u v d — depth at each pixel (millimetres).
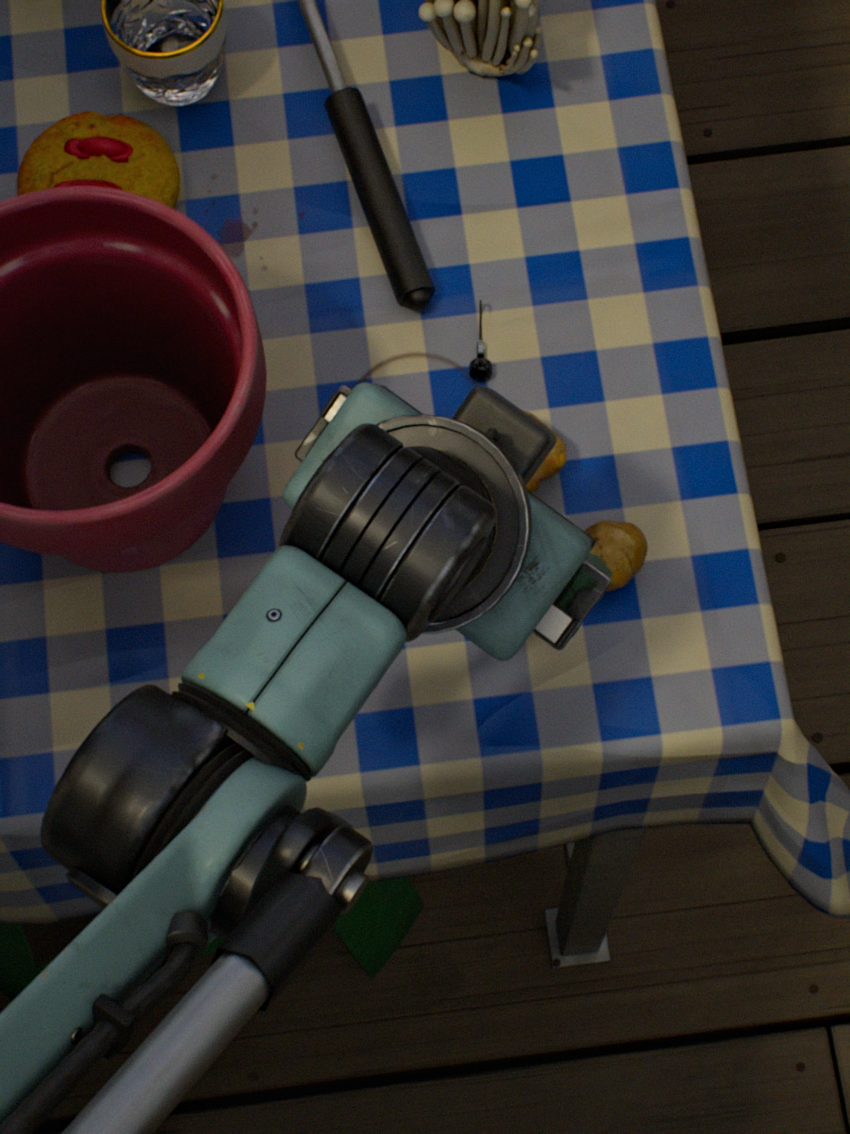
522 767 802
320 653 525
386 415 648
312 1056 1483
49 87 915
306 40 919
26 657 819
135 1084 417
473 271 875
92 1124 408
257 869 506
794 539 1614
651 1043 1500
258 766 517
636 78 907
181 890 495
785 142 1743
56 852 519
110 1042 463
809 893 893
